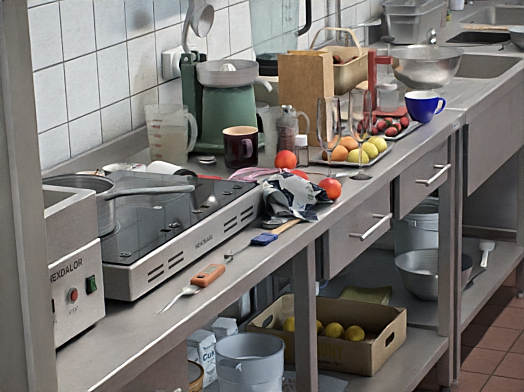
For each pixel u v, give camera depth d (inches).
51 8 125.63
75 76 130.43
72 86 130.11
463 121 154.69
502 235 201.35
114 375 87.40
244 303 170.97
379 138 138.24
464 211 206.17
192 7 138.09
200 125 141.81
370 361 150.50
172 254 102.79
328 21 187.56
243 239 112.62
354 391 147.77
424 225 184.09
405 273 171.41
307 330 120.49
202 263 107.14
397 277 181.98
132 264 97.82
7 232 70.26
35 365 72.97
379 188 130.67
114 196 102.79
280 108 141.99
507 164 203.02
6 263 70.44
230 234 111.77
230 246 110.97
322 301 164.36
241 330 165.61
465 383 167.41
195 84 139.91
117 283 97.99
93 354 90.21
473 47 197.28
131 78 140.13
